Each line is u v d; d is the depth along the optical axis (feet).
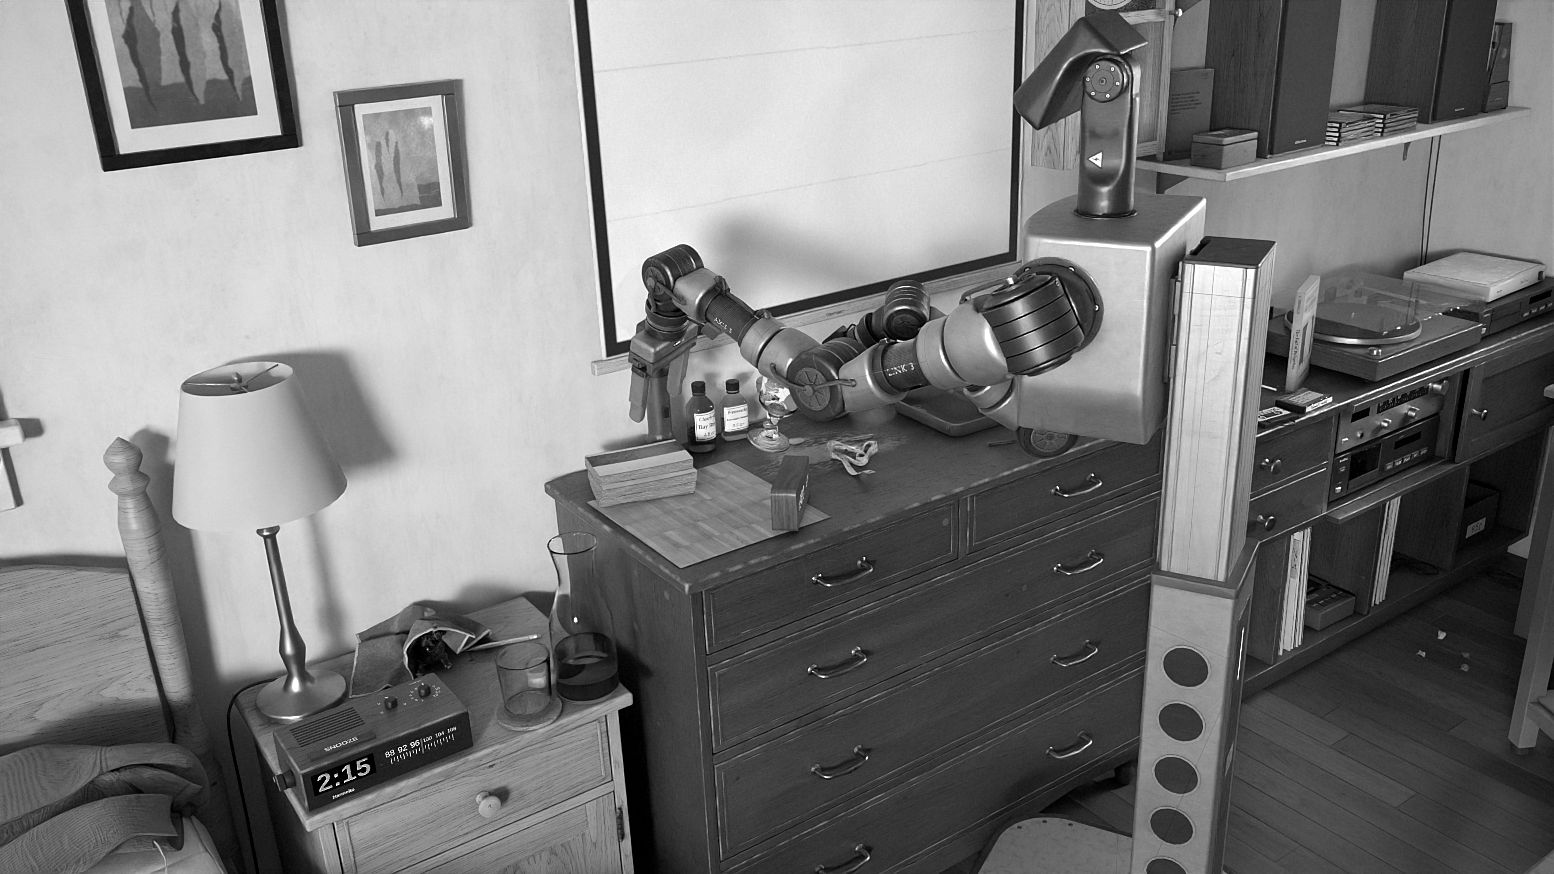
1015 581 7.727
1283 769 9.262
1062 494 7.638
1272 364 10.171
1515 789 8.957
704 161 7.474
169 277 6.073
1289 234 10.975
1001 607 7.721
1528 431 11.052
